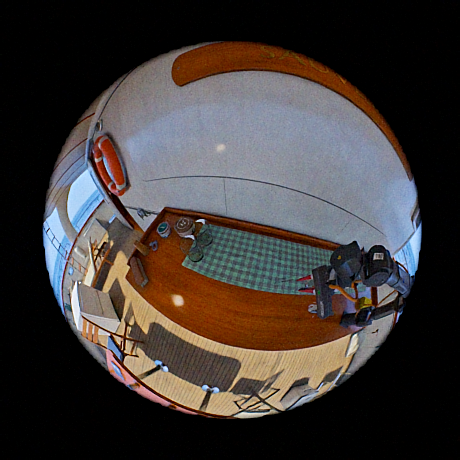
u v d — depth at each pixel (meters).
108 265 1.143
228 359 0.548
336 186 0.230
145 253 0.444
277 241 0.496
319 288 0.142
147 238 0.525
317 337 0.175
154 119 0.180
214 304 0.334
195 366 0.432
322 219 0.367
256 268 0.421
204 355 0.571
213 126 0.222
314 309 0.269
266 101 0.123
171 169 0.392
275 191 0.366
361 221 0.249
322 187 0.265
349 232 0.332
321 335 0.174
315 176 0.250
